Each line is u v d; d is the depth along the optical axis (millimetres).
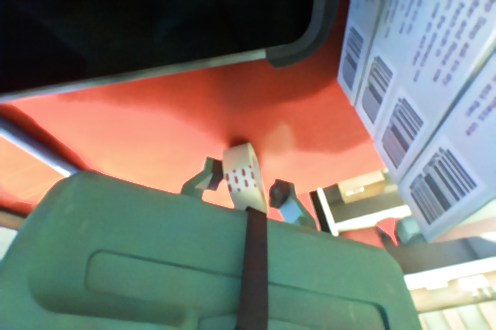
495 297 1256
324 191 1628
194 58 99
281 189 180
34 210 97
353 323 121
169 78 144
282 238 137
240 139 193
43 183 203
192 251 113
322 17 90
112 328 76
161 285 100
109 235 104
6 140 163
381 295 136
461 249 1389
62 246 93
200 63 100
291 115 180
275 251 130
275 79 154
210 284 108
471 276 1085
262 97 164
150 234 111
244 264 107
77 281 88
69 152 179
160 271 104
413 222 1248
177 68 100
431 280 1057
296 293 121
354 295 130
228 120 176
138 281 98
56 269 86
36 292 77
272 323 91
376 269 148
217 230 125
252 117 177
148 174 212
